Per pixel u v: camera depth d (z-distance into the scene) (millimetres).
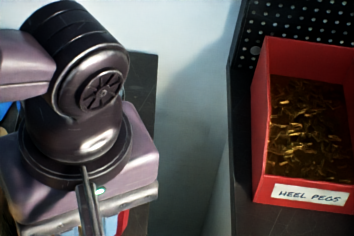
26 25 379
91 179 426
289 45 751
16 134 455
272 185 669
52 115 401
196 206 1048
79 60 364
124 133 446
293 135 718
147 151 455
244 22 764
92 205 405
